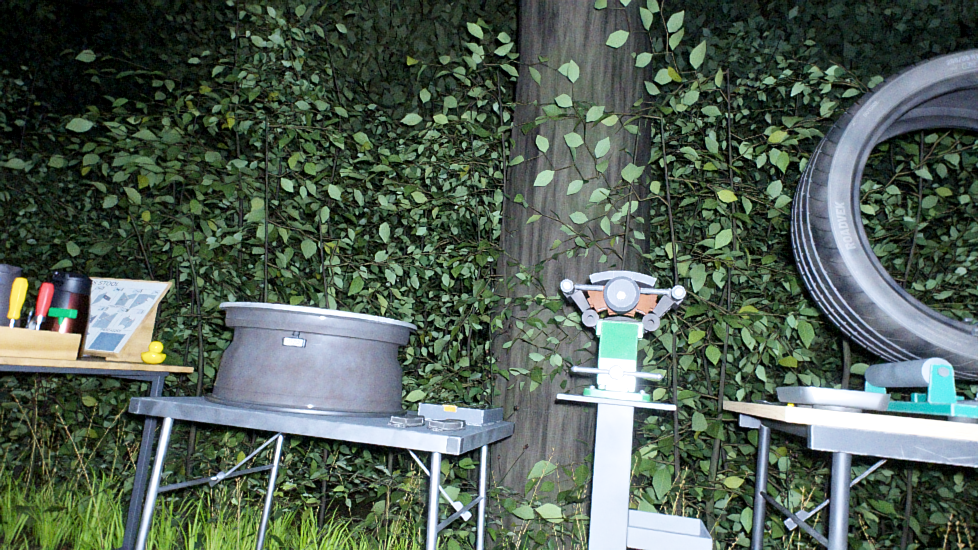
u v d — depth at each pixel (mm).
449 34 5793
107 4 8421
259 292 3304
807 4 4604
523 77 2658
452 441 1197
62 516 2255
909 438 956
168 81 3493
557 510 1990
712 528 2168
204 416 1327
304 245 2696
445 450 1198
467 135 4286
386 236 2783
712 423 2098
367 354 1501
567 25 2533
